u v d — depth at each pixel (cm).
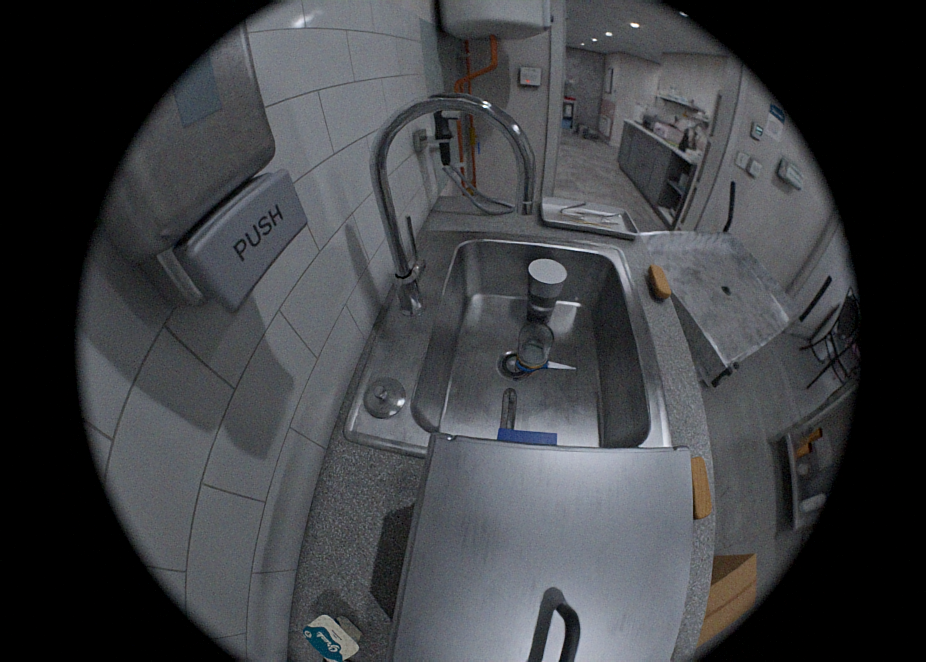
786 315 72.2
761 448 97.5
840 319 72.2
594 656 6.8
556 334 67.4
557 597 9.7
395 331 48.4
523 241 62.5
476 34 46.2
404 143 48.7
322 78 20.3
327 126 25.4
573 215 68.8
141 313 9.5
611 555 10.7
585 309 71.8
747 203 88.6
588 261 62.4
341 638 16.4
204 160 7.0
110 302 6.5
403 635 8.6
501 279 71.8
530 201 30.5
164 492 9.9
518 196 30.5
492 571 11.0
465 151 112.3
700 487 25.7
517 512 12.9
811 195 53.5
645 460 13.7
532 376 61.1
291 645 16.2
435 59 52.5
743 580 40.5
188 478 12.9
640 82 298.7
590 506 12.7
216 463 16.6
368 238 43.3
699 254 95.7
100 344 5.8
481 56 73.9
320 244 31.1
